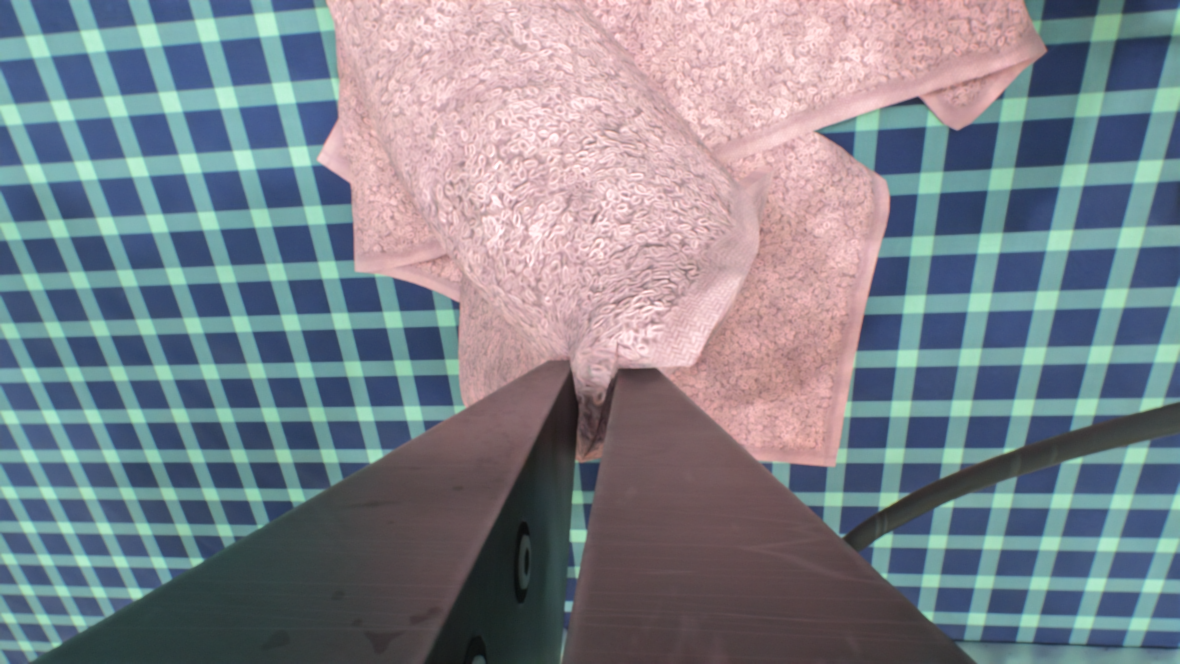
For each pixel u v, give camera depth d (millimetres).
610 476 70
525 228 135
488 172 142
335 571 53
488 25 154
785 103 235
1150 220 255
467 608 52
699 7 221
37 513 391
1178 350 275
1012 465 159
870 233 262
